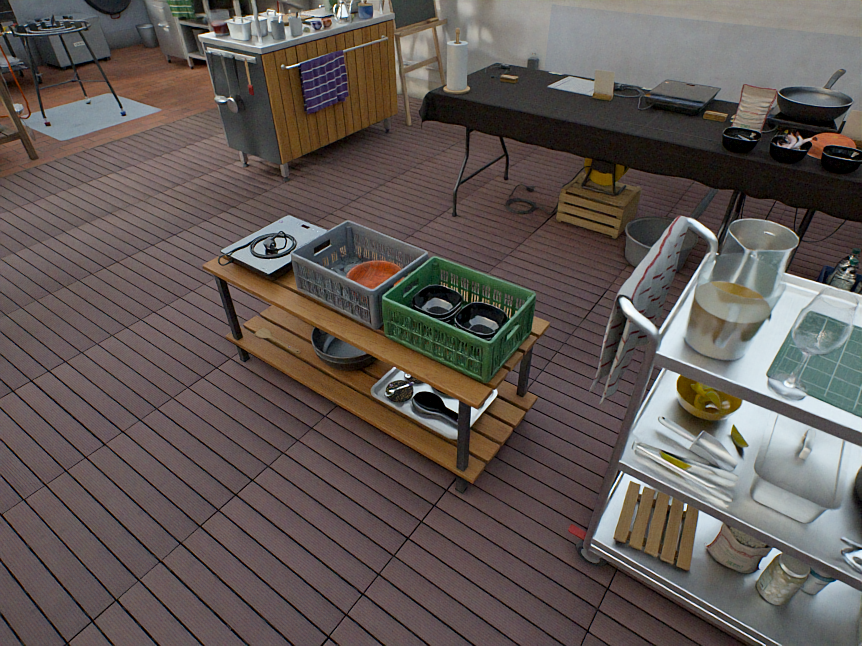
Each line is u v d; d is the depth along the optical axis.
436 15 4.739
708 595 1.488
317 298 1.962
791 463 1.265
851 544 1.209
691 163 2.465
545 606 1.631
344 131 4.147
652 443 1.432
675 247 1.361
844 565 1.175
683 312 1.267
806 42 3.438
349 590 1.674
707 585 1.509
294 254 1.912
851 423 1.007
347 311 1.895
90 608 1.639
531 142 2.870
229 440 2.125
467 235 3.323
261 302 2.816
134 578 1.708
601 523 1.657
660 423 1.484
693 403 1.531
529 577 1.698
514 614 1.614
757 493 1.276
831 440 1.315
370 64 4.110
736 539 1.470
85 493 1.947
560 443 2.099
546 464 2.024
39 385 2.367
